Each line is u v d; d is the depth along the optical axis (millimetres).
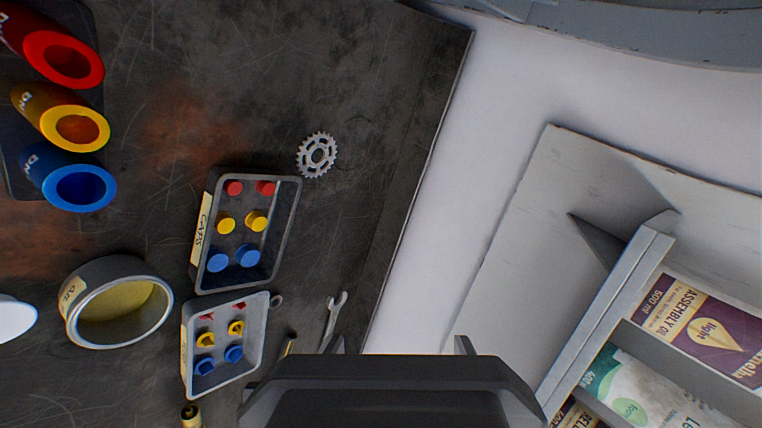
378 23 562
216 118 469
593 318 426
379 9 551
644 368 469
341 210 703
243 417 160
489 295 667
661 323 429
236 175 478
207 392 635
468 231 694
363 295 857
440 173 714
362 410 143
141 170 440
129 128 412
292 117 541
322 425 135
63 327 471
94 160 368
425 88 684
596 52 532
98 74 329
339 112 592
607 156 527
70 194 375
